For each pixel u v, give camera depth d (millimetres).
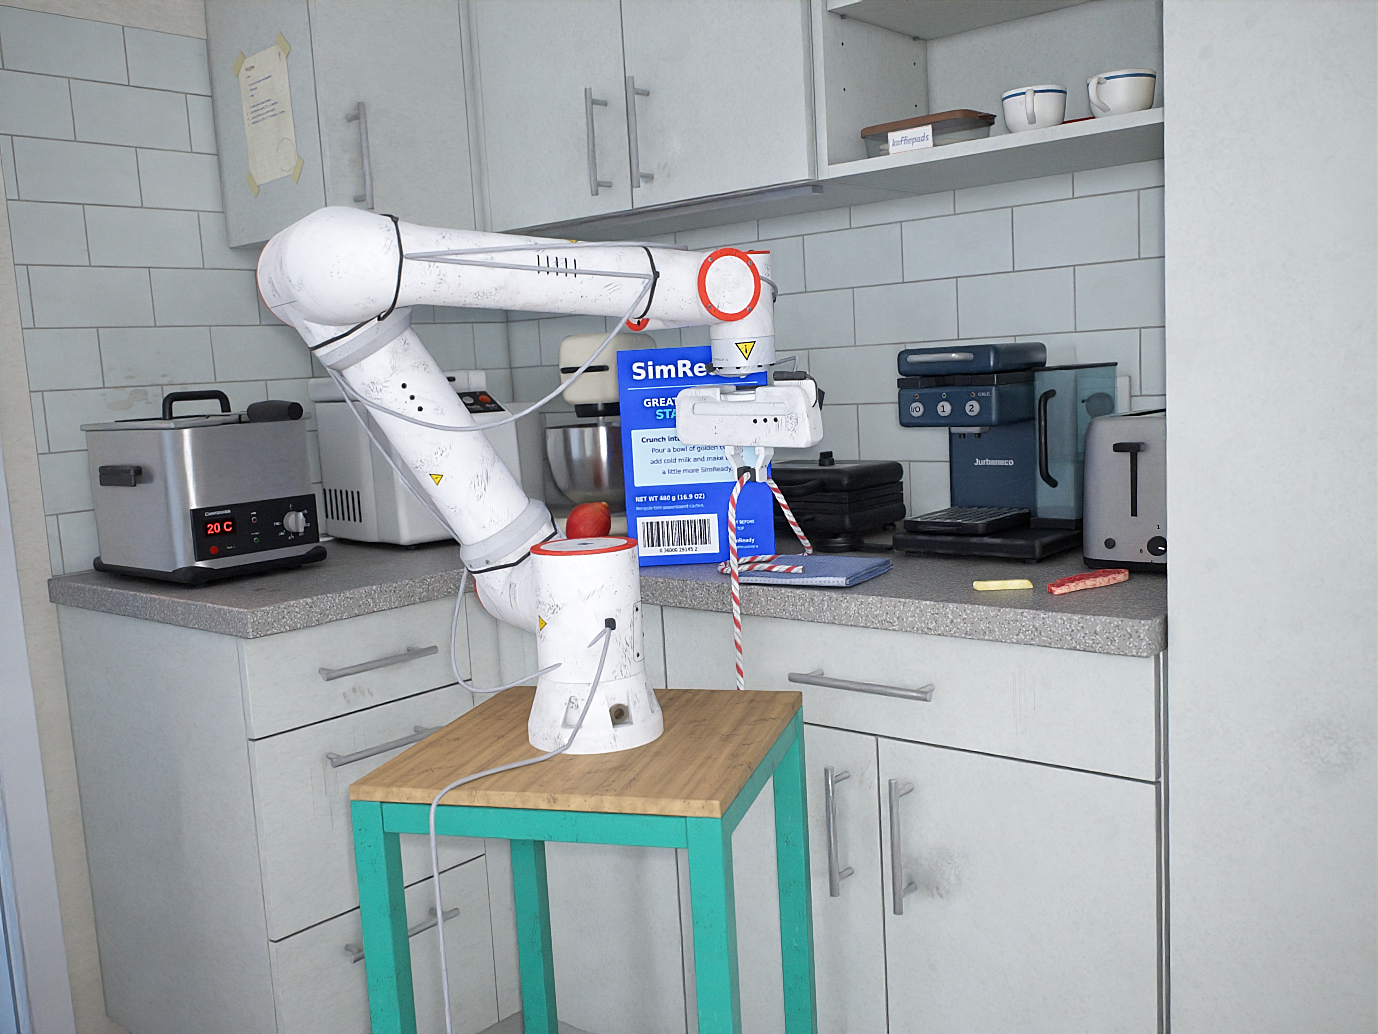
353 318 1263
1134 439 1531
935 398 1744
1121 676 1357
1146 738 1348
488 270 1257
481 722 1473
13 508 2017
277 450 1944
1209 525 1275
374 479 2167
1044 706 1420
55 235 2046
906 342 2134
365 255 1206
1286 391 1211
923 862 1554
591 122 2032
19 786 2028
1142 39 1798
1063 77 1880
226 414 1899
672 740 1359
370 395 1366
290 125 2096
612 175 2072
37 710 2058
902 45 1962
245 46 2153
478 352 2716
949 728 1505
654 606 1794
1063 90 1667
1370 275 1151
